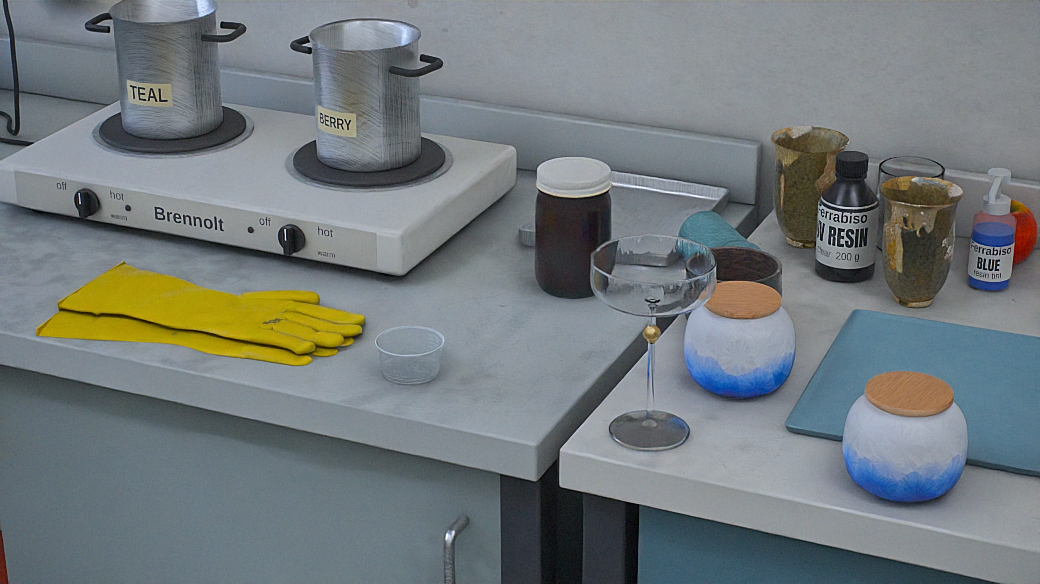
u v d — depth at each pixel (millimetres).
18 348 1886
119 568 1986
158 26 2116
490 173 2120
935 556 1558
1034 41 2000
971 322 1897
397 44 2122
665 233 2094
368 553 1842
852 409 1590
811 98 2123
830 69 2102
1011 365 1802
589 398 1780
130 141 2168
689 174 2193
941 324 1878
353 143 2063
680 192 2192
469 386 1776
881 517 1566
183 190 2054
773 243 2078
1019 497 1592
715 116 2178
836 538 1589
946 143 2079
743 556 1670
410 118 2078
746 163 2159
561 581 1913
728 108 2168
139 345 1856
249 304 1906
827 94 2114
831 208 1957
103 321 1892
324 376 1796
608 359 1826
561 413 1728
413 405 1743
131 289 1938
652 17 2165
